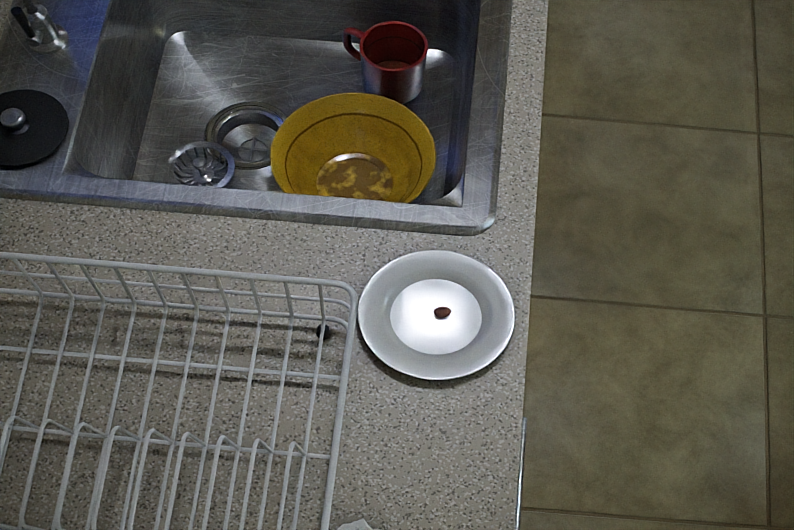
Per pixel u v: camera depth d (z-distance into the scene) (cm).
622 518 185.8
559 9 228.7
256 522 95.5
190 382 100.6
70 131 110.7
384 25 129.4
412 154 127.6
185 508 95.8
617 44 225.4
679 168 213.7
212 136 133.3
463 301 103.8
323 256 106.0
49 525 94.9
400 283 103.7
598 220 208.6
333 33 137.3
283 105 135.3
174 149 132.3
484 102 113.1
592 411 193.2
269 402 99.9
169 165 128.7
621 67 223.1
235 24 137.3
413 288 104.2
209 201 107.7
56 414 99.0
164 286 96.4
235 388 100.4
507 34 116.7
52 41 113.8
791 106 220.2
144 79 132.9
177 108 134.6
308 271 105.3
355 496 96.6
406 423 99.4
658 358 197.5
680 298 202.4
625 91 220.7
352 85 136.6
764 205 210.8
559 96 219.8
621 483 188.0
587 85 221.1
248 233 106.8
